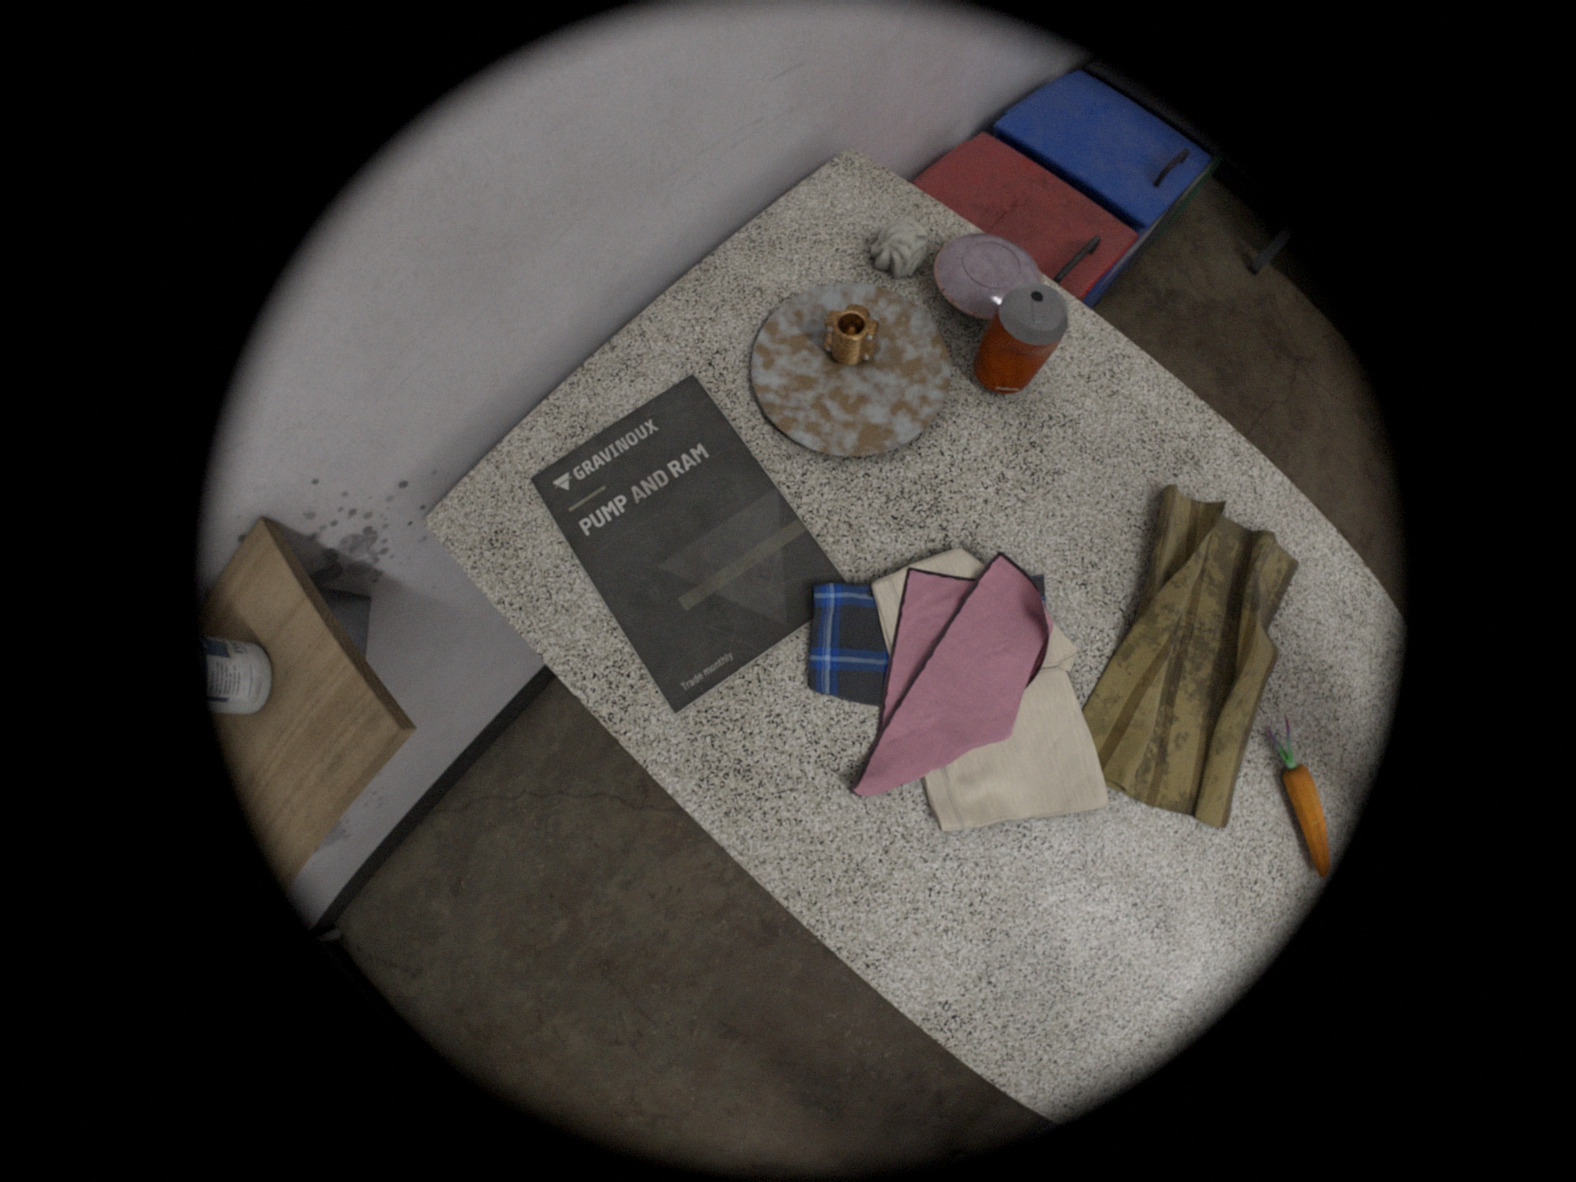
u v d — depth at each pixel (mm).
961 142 875
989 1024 437
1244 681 468
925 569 503
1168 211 1027
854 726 492
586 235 484
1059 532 523
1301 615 501
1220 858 459
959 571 498
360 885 1124
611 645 511
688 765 489
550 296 506
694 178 529
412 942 1122
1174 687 491
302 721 364
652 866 1156
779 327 561
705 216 584
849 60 542
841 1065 1062
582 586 523
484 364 502
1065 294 576
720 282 586
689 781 486
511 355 521
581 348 592
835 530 528
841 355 535
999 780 467
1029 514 527
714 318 577
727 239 641
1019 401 551
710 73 438
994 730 468
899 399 547
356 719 364
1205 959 440
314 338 347
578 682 505
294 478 412
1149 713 477
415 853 1165
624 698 501
